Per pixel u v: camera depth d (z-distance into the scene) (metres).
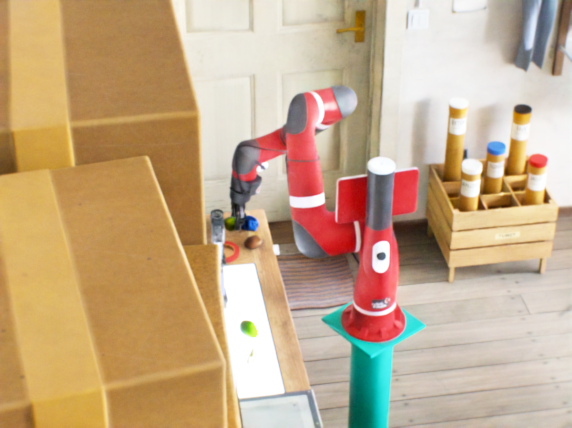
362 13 5.329
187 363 0.854
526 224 5.449
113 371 0.847
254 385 3.677
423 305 5.394
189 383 0.859
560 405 4.894
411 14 5.186
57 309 0.900
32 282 0.925
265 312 3.951
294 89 5.497
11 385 0.836
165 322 0.889
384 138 5.510
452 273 5.491
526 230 5.404
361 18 5.341
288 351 3.800
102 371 0.847
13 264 0.943
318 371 5.048
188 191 1.143
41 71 1.152
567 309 5.375
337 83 5.520
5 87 1.129
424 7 5.188
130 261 0.948
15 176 1.042
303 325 5.283
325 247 3.828
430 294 5.457
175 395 0.860
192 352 0.863
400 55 5.282
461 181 5.290
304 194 3.787
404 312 4.069
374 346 3.931
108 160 1.107
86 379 0.839
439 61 5.350
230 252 4.211
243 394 3.646
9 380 0.840
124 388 0.841
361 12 5.325
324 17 5.320
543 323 5.299
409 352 5.144
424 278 5.549
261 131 5.589
